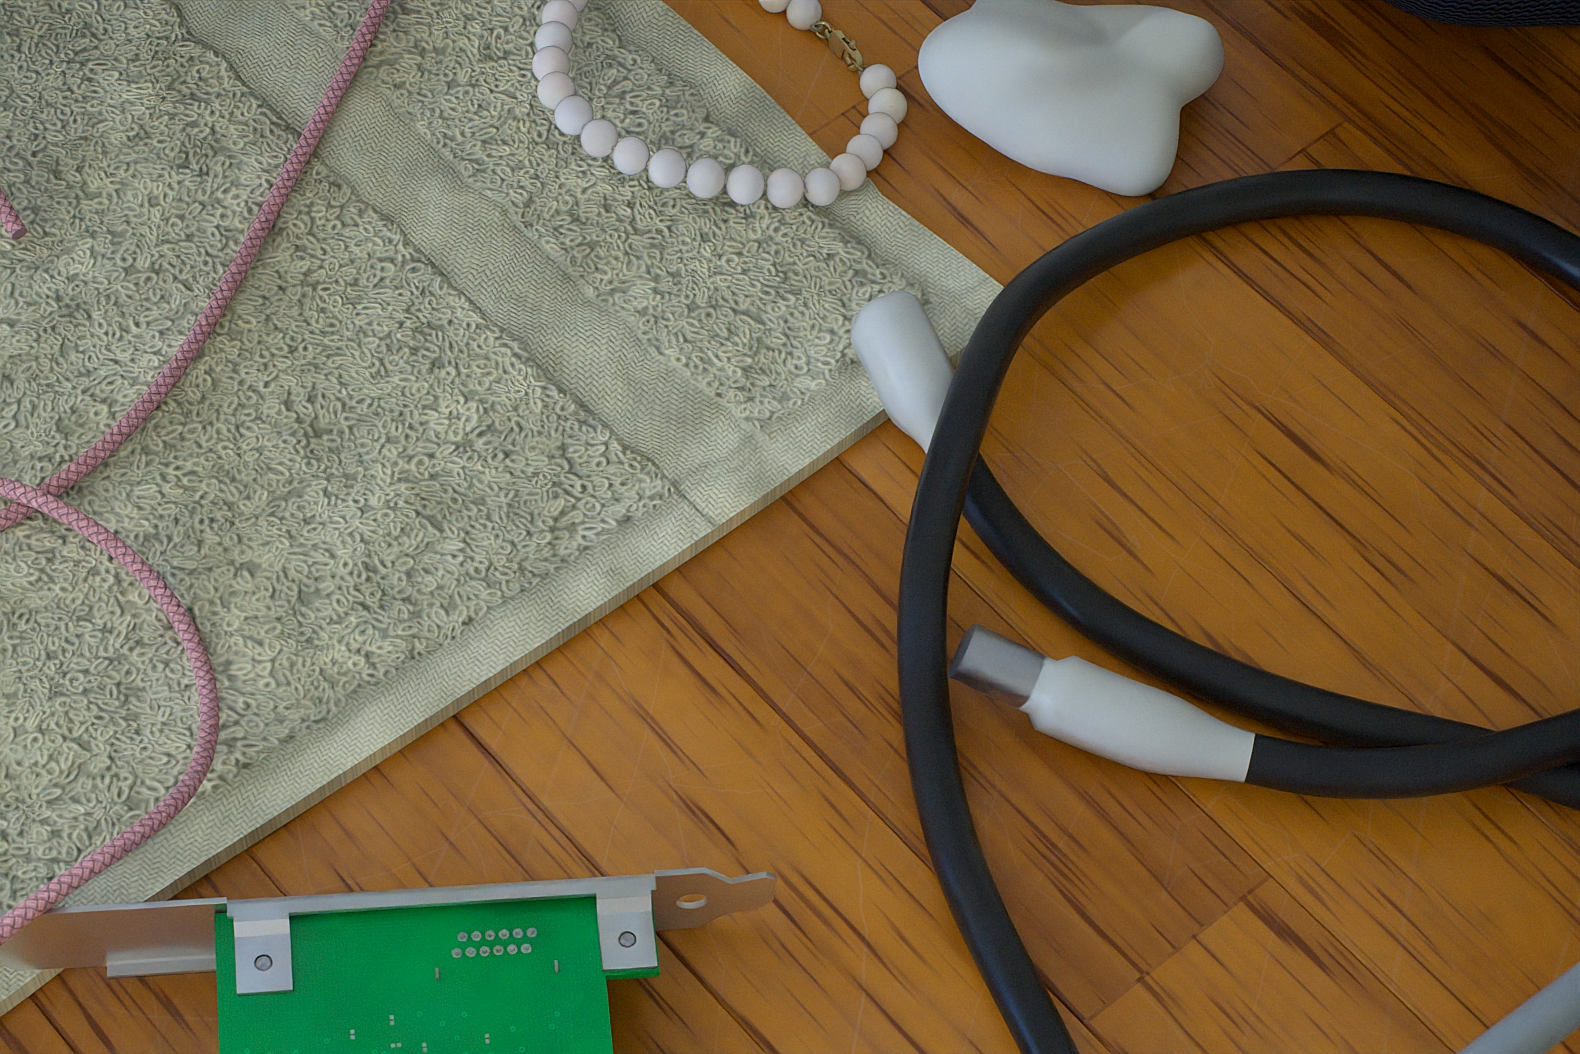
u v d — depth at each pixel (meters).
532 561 0.518
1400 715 0.499
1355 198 0.553
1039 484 0.530
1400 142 0.568
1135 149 0.551
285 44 0.574
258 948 0.465
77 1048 0.479
